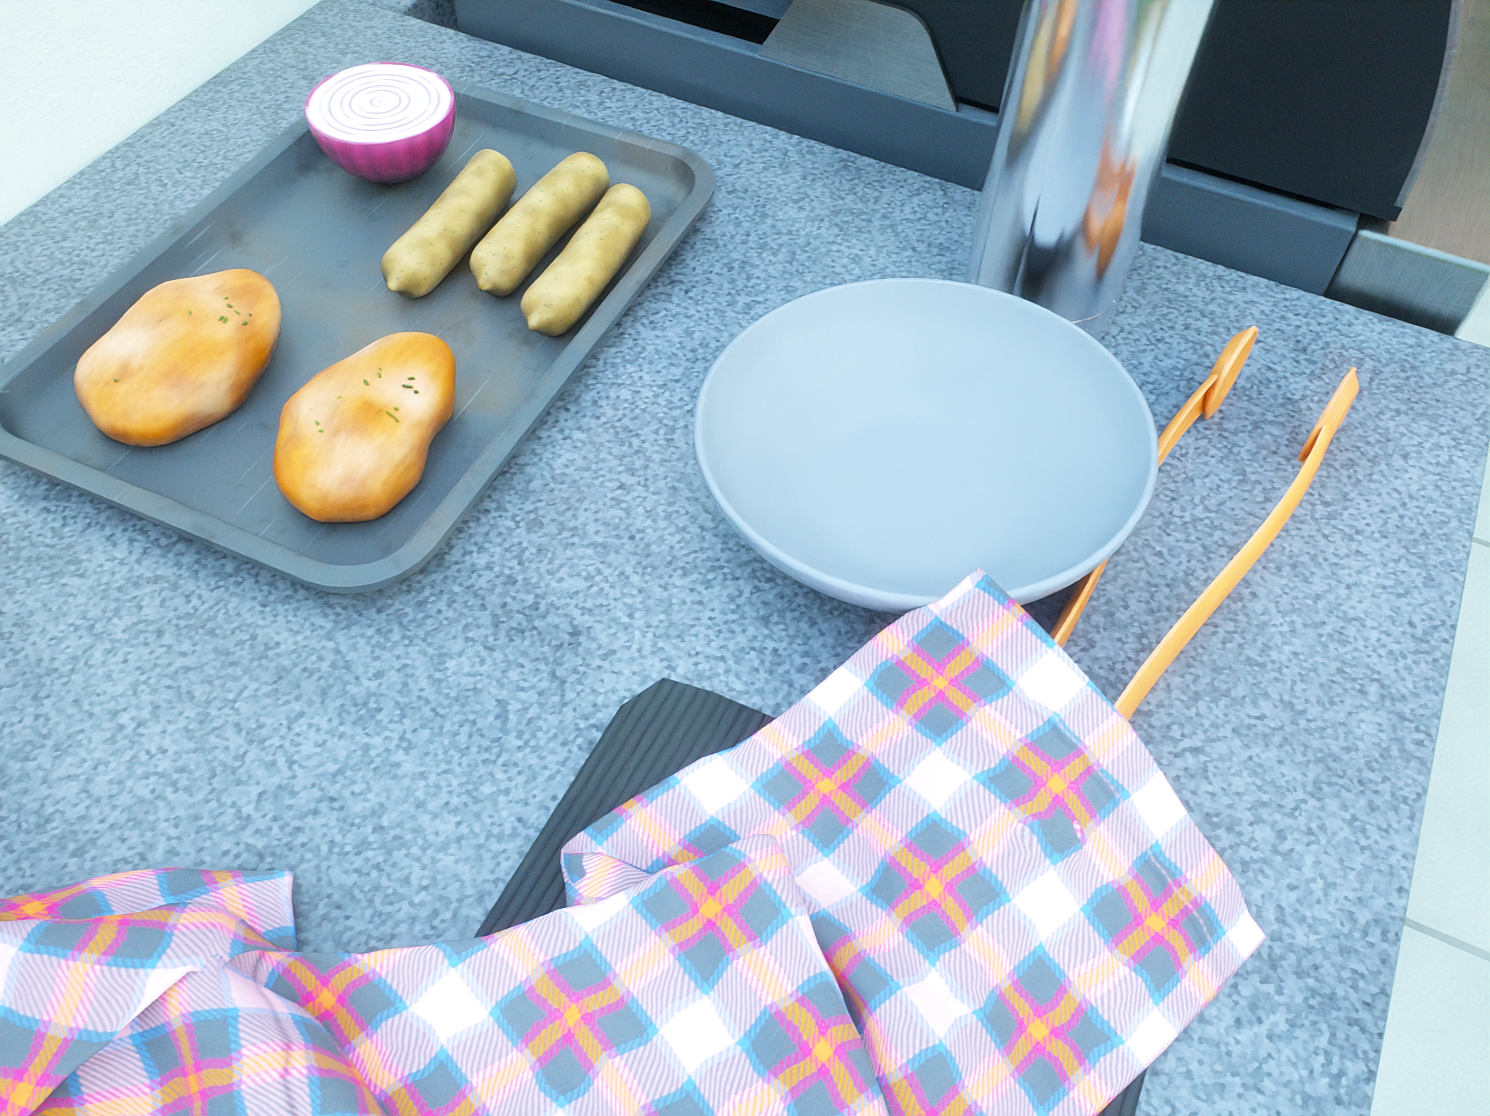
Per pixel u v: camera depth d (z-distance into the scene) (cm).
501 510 49.4
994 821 38.4
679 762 42.3
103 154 63.0
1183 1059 37.1
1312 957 39.1
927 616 41.0
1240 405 54.0
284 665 44.7
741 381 49.2
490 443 49.1
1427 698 45.1
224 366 50.1
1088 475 47.4
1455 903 136.3
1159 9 42.7
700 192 59.3
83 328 53.0
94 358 49.6
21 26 57.0
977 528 47.8
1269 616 47.1
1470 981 131.0
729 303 57.2
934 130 62.6
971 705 40.8
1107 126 46.2
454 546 48.2
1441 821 142.3
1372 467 52.0
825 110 64.7
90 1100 32.8
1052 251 50.8
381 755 42.6
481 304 56.5
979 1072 35.1
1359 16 50.8
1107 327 55.7
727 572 47.8
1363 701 44.9
